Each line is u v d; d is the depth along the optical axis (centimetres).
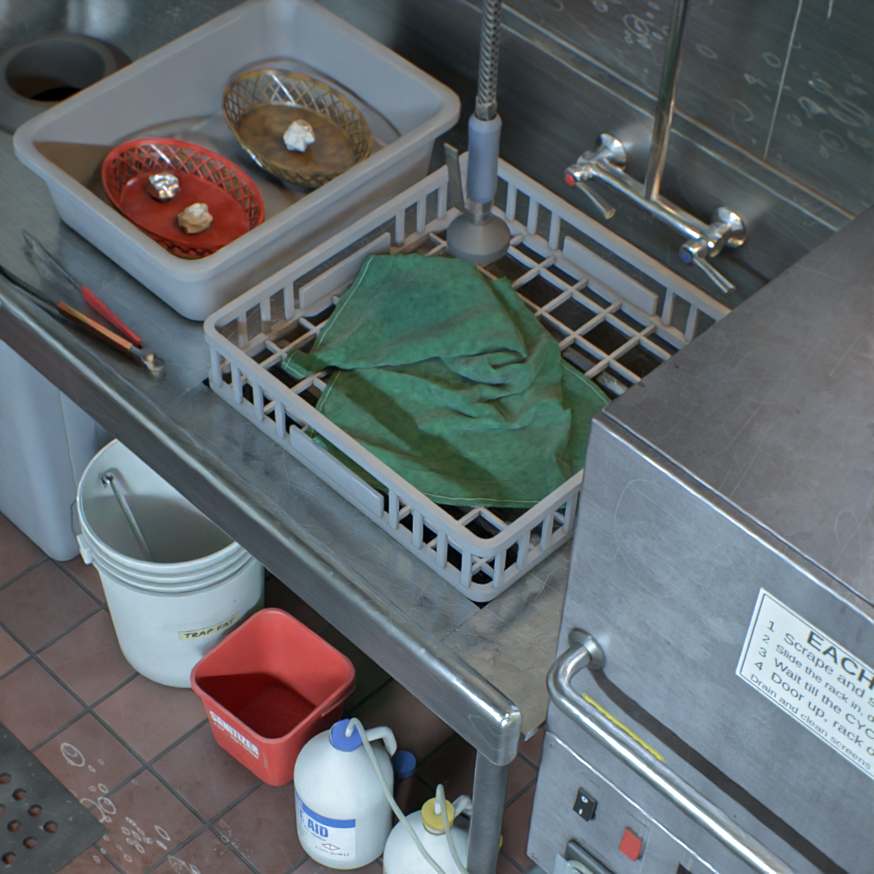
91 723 299.5
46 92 277.3
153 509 303.7
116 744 297.1
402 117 248.1
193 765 294.8
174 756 295.8
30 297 235.5
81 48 263.4
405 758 293.9
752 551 149.4
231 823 288.4
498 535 199.4
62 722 299.6
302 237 234.5
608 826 198.9
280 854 285.1
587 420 220.8
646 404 156.6
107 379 219.4
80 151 243.1
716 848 183.4
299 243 235.0
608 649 176.4
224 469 210.9
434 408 222.0
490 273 251.5
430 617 205.1
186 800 290.8
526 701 198.3
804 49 205.3
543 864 218.0
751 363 159.6
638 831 194.2
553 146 243.4
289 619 289.8
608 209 228.4
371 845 279.2
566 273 240.8
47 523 308.9
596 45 230.4
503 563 202.4
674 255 237.8
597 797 196.8
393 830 265.5
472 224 201.5
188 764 294.9
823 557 146.7
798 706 157.4
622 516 160.9
